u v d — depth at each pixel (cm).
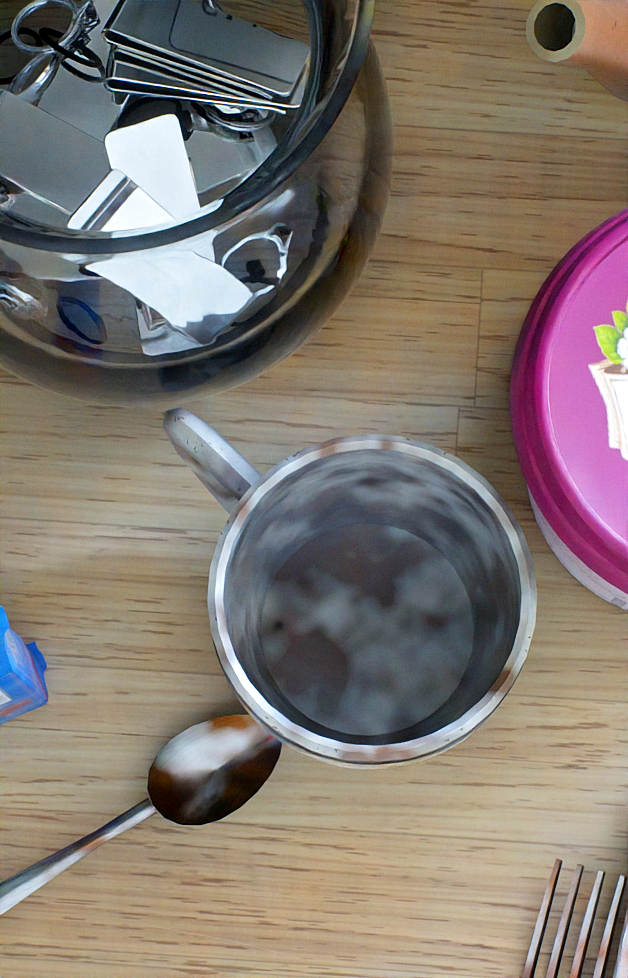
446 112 83.1
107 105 79.5
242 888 79.4
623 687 80.3
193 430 73.6
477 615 79.5
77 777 80.0
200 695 80.3
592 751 80.0
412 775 79.9
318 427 81.6
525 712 80.2
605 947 78.7
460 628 79.9
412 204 82.6
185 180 76.9
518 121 83.0
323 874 79.5
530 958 78.9
